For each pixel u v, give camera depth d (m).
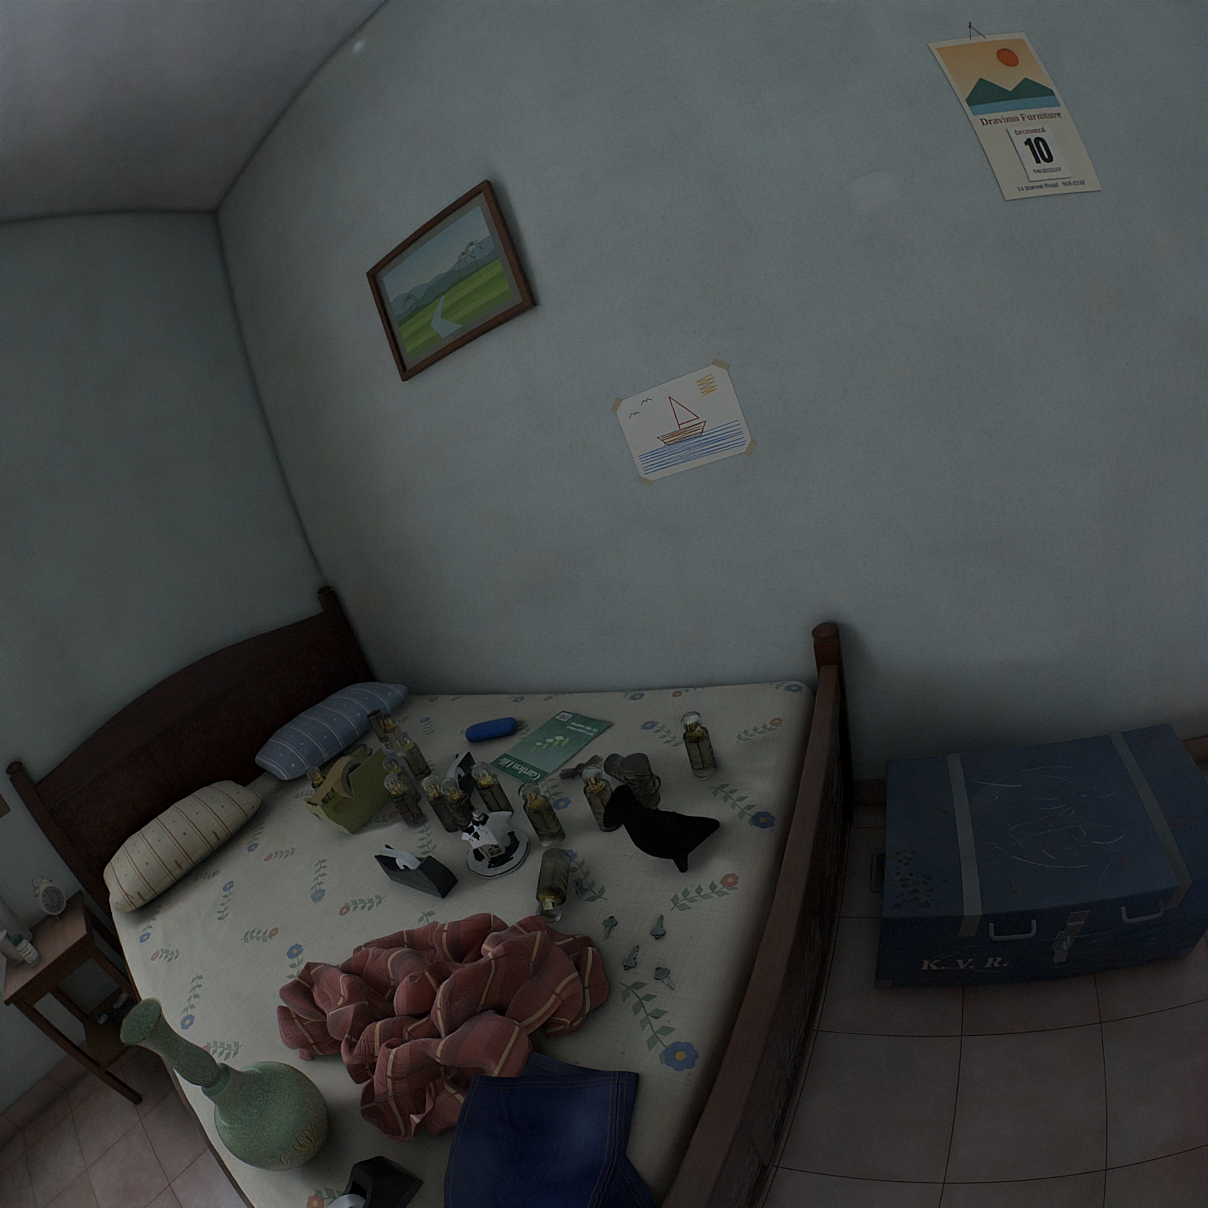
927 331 0.765
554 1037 0.487
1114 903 0.422
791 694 1.073
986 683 0.968
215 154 1.162
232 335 1.673
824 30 0.530
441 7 0.776
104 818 1.061
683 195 0.860
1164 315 0.459
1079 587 0.777
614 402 1.147
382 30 0.864
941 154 0.576
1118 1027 0.349
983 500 0.839
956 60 0.439
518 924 0.642
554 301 1.101
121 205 1.082
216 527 1.628
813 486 1.015
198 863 1.030
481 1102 0.369
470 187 1.044
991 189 0.561
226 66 0.772
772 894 0.638
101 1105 0.539
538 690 1.667
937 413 0.823
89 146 0.705
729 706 1.117
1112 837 0.511
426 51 0.871
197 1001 0.589
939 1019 0.604
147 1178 0.371
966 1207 0.239
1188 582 0.608
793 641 1.182
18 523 0.949
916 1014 0.641
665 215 0.898
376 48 0.906
